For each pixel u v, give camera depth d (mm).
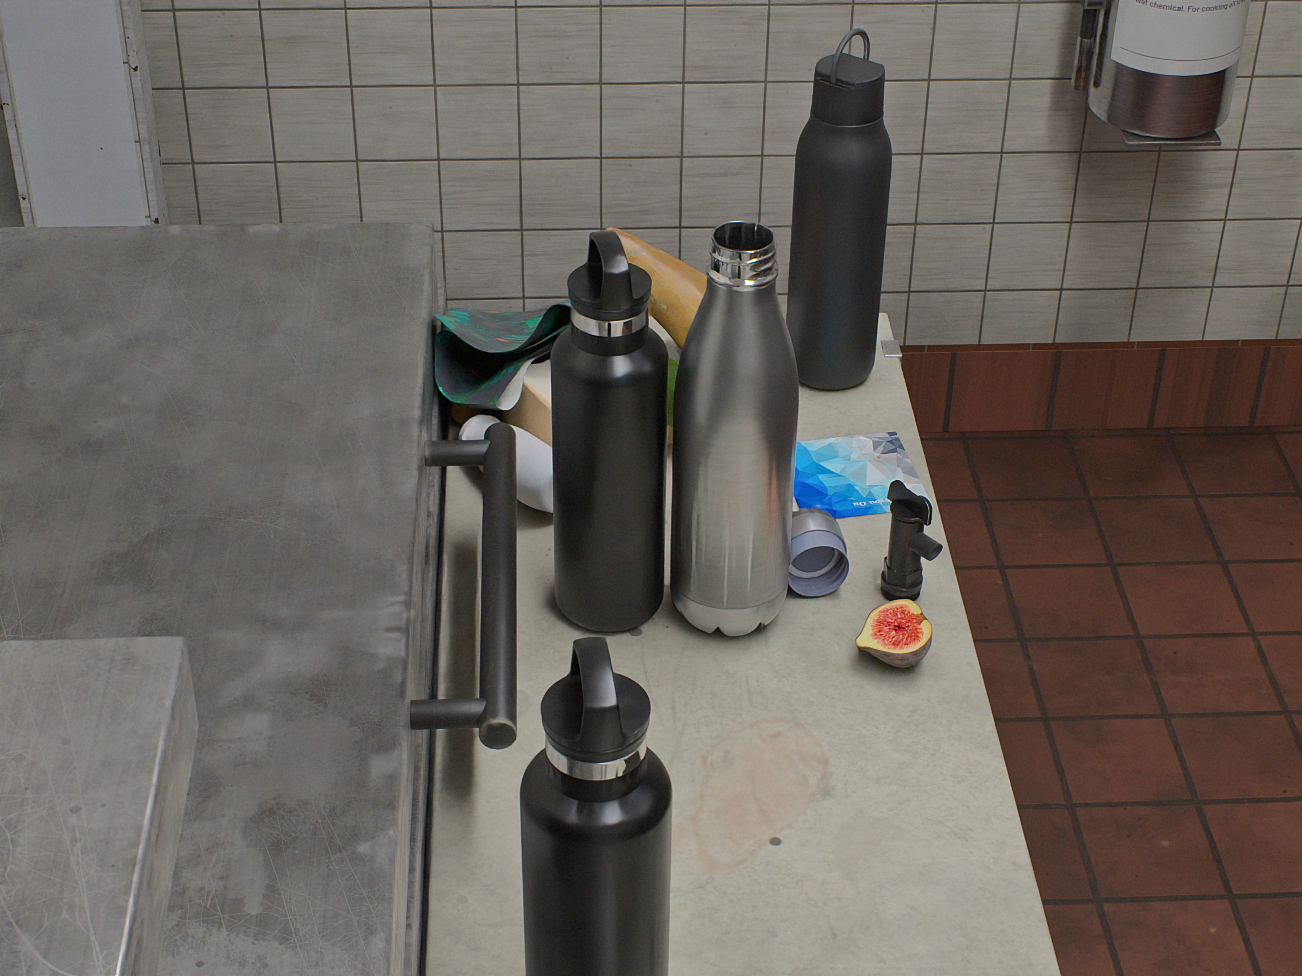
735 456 1337
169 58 2805
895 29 2836
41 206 2809
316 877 1107
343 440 1418
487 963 1209
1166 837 2553
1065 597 2910
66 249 1610
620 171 2936
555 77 2850
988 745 1357
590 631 1440
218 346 1506
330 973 1056
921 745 1356
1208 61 2656
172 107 2846
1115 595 2915
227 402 1451
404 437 1421
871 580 1488
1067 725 2707
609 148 2915
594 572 1402
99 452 1403
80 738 805
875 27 2833
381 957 1065
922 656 1398
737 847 1283
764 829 1296
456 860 1272
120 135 2756
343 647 1252
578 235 2991
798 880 1263
